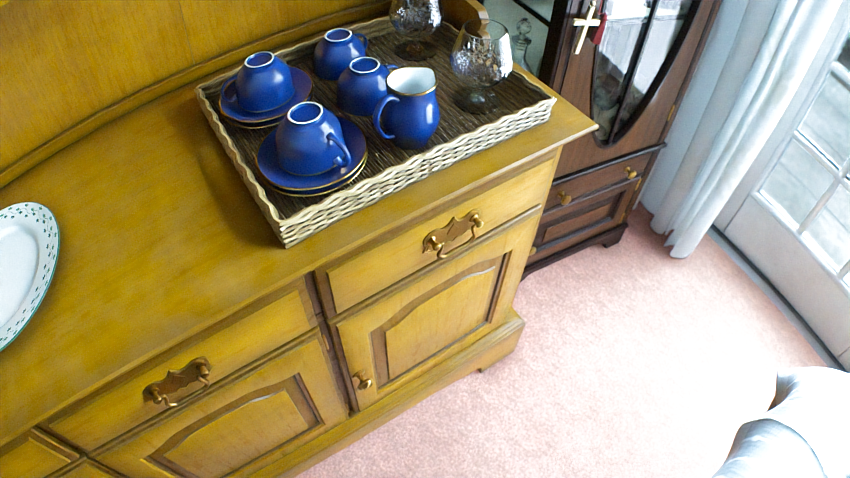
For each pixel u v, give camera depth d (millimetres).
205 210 592
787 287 1471
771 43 988
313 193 578
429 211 662
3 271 505
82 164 636
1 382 423
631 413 1266
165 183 617
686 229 1521
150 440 612
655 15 834
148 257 546
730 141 1184
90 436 514
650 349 1383
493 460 1184
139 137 671
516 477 1160
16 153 599
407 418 1238
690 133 1362
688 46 961
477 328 1115
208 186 616
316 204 549
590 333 1407
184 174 627
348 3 850
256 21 763
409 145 644
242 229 578
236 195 609
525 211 853
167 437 636
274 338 636
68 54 566
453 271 819
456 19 809
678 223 1605
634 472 1168
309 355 726
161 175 625
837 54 971
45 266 505
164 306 509
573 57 836
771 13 904
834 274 1278
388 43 817
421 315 869
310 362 743
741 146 1148
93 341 474
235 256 555
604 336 1403
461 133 682
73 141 662
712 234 1657
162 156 647
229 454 805
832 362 1357
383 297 749
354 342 785
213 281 533
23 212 553
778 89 967
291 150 560
